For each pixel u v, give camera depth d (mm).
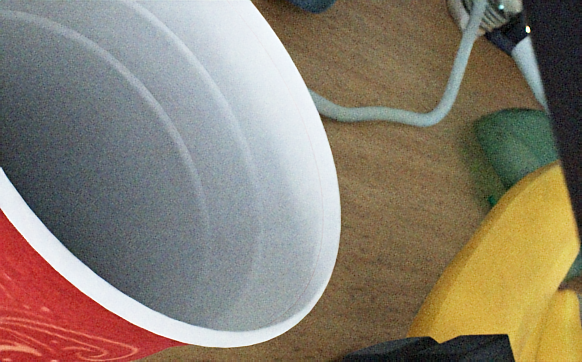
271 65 176
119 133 188
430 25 544
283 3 421
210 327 147
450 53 548
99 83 183
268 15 405
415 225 419
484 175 503
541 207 305
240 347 295
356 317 351
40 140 193
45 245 111
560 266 302
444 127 492
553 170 313
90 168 193
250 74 177
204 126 181
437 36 545
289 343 314
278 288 154
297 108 175
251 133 177
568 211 305
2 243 117
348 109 405
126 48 178
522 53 497
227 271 168
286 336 315
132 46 178
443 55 538
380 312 365
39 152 194
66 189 197
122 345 135
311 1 411
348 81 433
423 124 462
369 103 439
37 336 132
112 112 186
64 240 200
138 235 189
